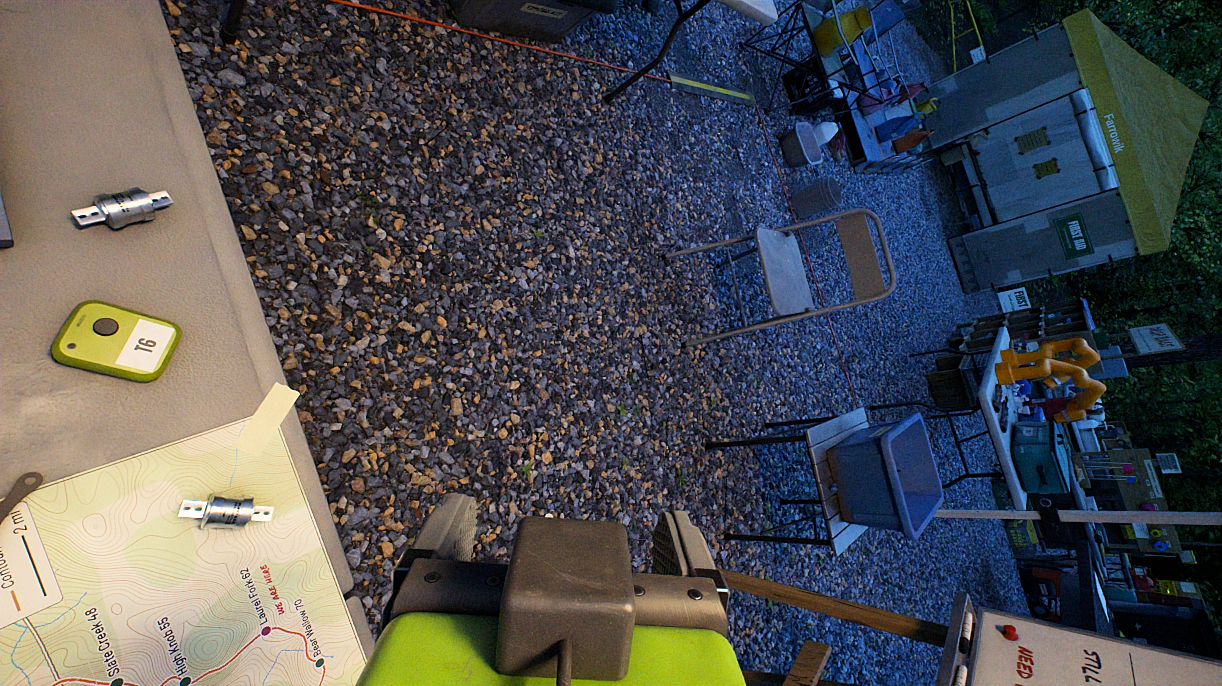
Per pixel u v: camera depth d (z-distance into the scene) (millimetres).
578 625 117
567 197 1959
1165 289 16403
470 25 1791
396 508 1262
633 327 2053
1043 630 1248
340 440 1206
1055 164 8834
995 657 1206
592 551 135
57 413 397
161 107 491
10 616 357
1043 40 6403
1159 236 6123
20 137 418
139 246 455
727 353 2523
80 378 410
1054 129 8745
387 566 1211
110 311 416
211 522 425
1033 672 1149
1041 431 3251
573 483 1663
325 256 1282
